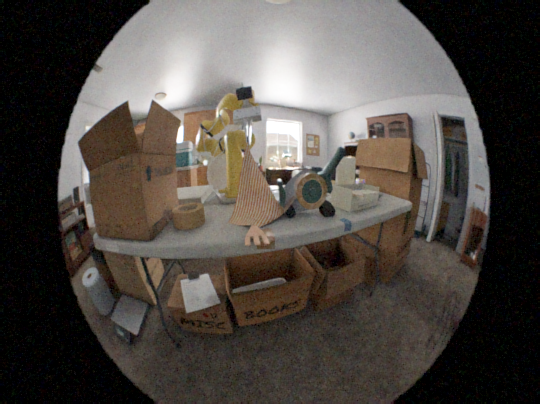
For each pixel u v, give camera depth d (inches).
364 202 22.84
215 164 115.69
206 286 29.72
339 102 119.25
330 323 28.71
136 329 13.63
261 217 17.76
